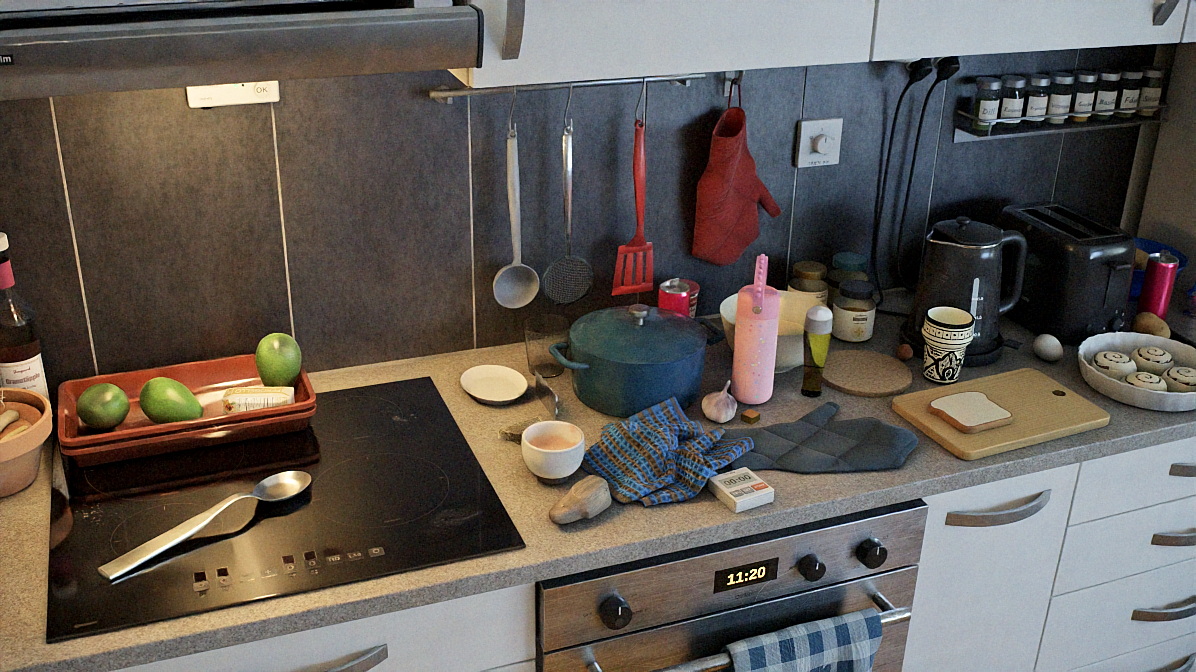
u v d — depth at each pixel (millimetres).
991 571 1915
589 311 2144
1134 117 2375
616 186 2064
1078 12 1858
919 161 2278
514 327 2102
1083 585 2020
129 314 1843
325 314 1962
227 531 1575
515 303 2028
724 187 2063
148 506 1623
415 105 1877
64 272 1782
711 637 1712
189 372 1887
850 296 2125
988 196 2375
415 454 1764
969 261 2022
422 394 1933
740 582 1688
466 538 1575
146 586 1465
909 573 1812
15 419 1691
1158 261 2196
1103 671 2146
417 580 1500
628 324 1917
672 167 2089
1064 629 2051
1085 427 1876
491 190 1982
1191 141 2353
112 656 1369
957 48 1802
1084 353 2079
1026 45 1847
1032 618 2005
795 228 2235
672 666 1640
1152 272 2210
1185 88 2348
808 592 1748
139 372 1857
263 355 1829
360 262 1949
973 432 1834
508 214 2011
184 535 1538
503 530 1593
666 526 1621
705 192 2071
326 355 1992
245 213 1847
